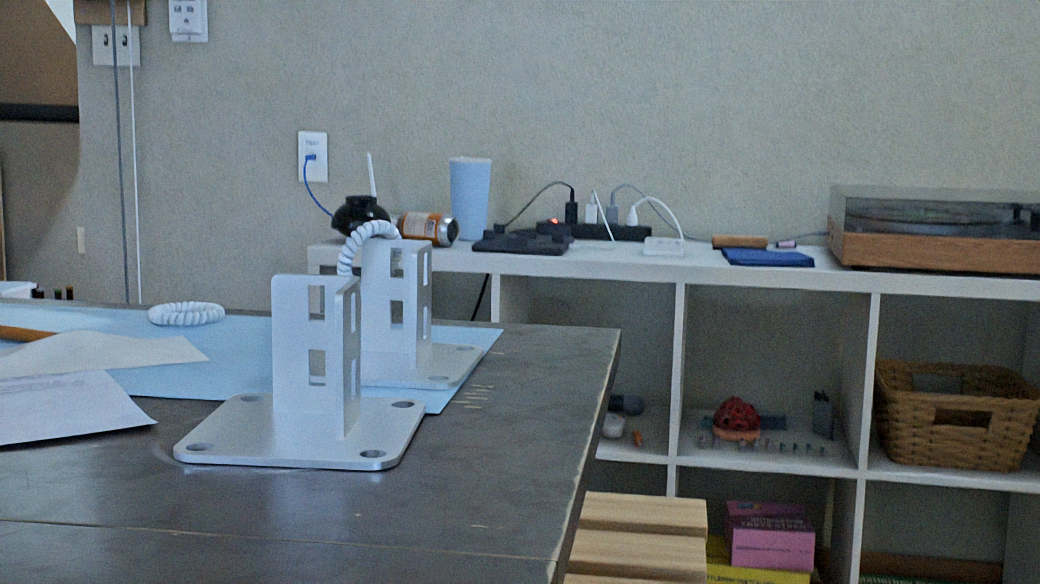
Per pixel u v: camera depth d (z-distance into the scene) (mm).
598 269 2231
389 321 776
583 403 685
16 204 5019
